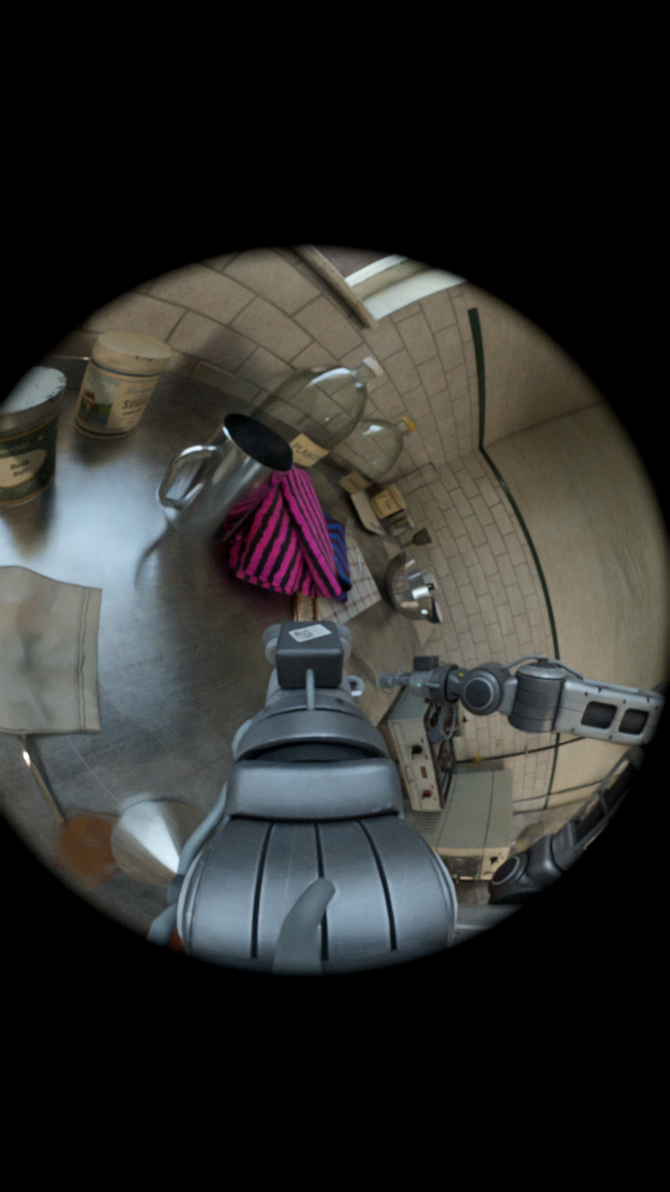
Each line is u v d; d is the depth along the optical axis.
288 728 0.075
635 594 0.340
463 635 1.001
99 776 0.111
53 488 0.128
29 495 0.100
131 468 0.207
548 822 0.505
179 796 0.153
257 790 0.061
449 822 0.719
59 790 0.077
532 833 0.399
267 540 0.271
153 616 0.200
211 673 0.229
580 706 0.125
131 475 0.207
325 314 0.177
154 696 0.177
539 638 0.747
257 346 0.227
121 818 0.101
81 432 0.148
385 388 0.391
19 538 0.099
